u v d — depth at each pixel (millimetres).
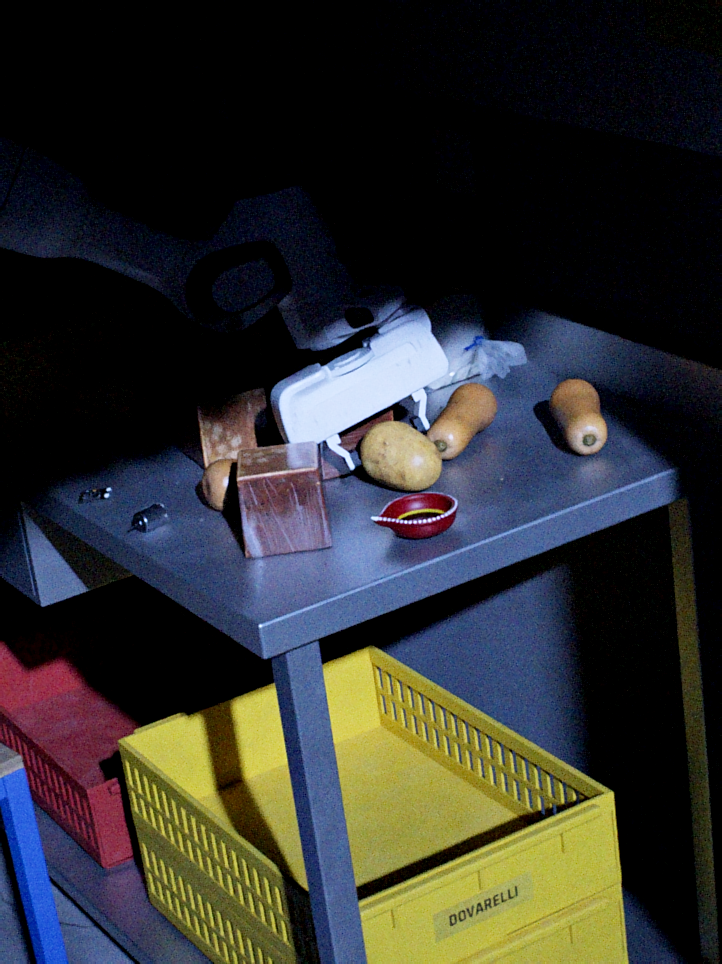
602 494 2365
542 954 2650
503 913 2599
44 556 2752
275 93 3193
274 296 2348
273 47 3156
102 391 2698
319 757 2286
